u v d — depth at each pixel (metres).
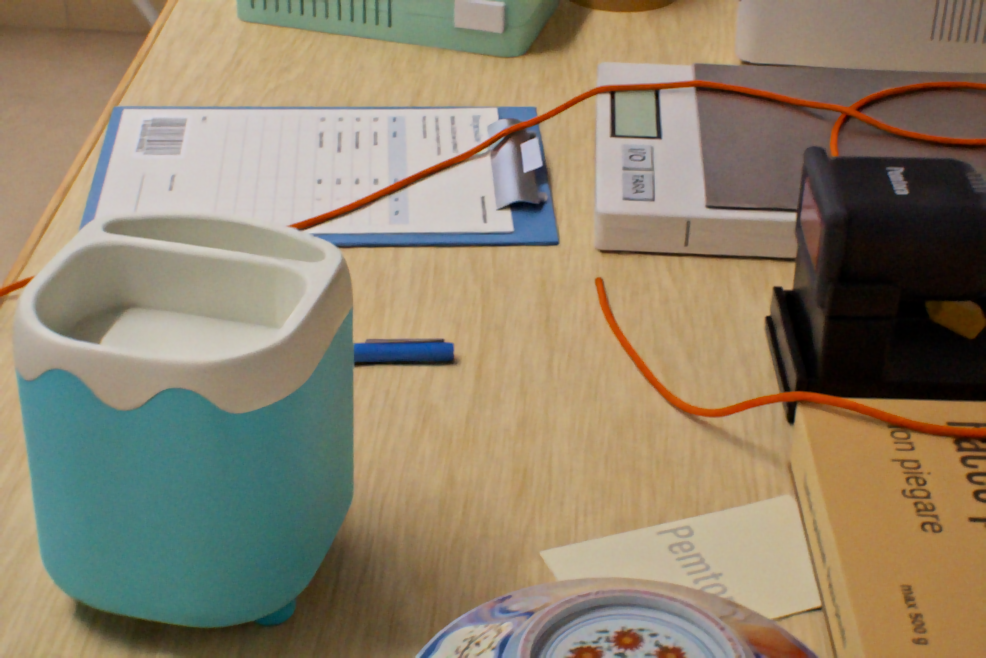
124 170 1.019
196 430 0.637
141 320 0.702
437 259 0.953
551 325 0.901
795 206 0.955
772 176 0.982
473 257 0.956
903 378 0.852
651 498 0.784
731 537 0.762
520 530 0.763
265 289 0.693
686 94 1.078
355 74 1.148
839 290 0.798
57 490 0.667
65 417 0.647
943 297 0.810
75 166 1.031
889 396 0.824
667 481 0.795
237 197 0.996
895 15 1.148
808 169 0.831
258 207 0.987
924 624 0.665
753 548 0.756
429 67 1.160
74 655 0.693
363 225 0.974
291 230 0.708
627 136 1.028
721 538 0.761
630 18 1.238
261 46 1.180
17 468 0.791
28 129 3.126
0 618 0.710
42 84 3.280
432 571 0.739
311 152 1.045
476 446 0.813
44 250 0.950
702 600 0.621
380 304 0.914
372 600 0.723
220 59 1.161
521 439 0.818
